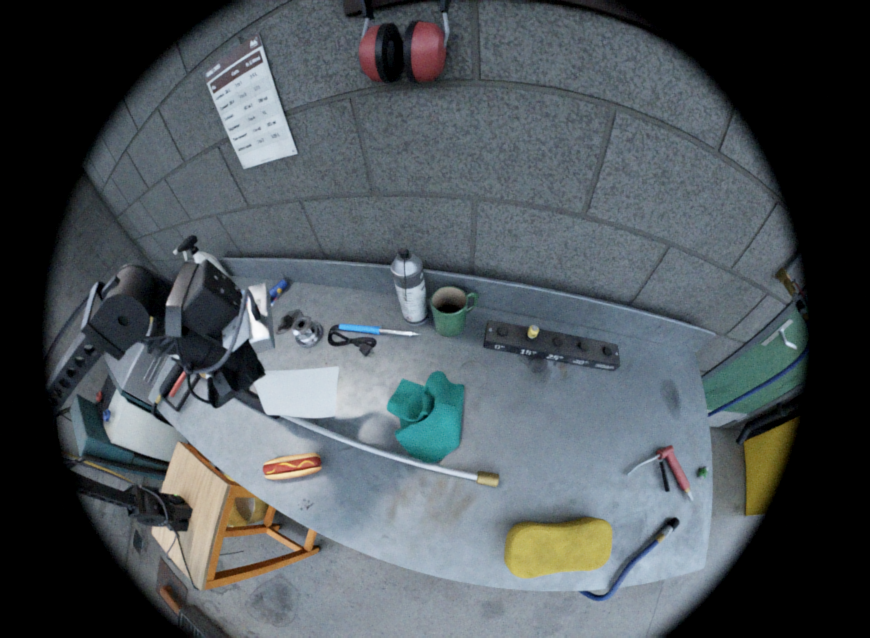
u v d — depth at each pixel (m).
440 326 0.570
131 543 0.716
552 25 0.155
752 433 0.824
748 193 0.176
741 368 0.513
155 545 0.787
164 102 0.270
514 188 0.416
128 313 0.133
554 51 0.190
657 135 0.222
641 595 0.576
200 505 0.435
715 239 0.292
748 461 0.715
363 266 0.625
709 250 0.318
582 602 0.667
